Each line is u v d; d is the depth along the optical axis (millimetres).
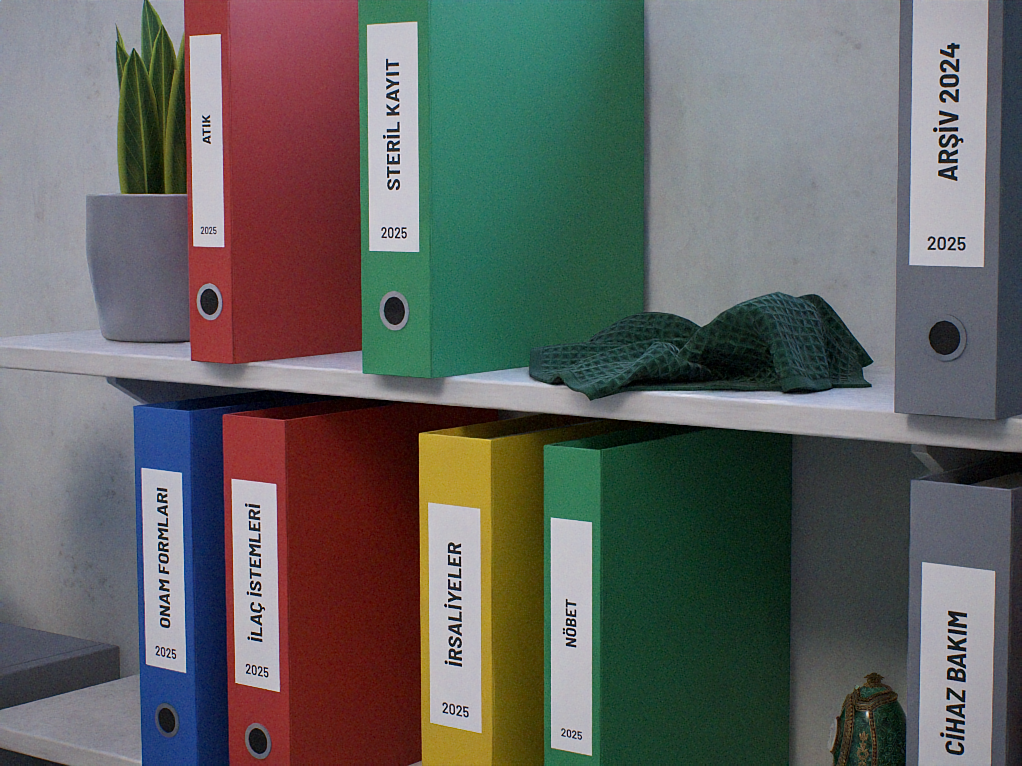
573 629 1490
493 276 1602
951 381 1294
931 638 1317
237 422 1680
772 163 1694
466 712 1558
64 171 2222
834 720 1576
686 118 1740
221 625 1756
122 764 1829
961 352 1287
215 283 1682
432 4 1527
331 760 1717
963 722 1308
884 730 1548
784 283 1696
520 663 1567
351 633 1728
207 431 1730
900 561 1653
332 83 1750
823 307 1609
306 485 1673
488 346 1603
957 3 1269
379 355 1581
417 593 1794
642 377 1471
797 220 1684
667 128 1753
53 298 2250
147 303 1879
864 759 1547
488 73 1582
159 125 1909
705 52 1723
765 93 1692
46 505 2287
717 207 1729
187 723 1746
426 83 1529
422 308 1550
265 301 1703
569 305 1682
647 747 1537
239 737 1710
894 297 1637
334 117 1755
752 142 1703
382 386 1606
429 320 1547
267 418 1661
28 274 2273
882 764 1547
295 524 1665
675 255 1758
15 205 2276
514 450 1545
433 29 1529
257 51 1678
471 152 1572
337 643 1714
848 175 1652
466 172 1569
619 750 1506
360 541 1730
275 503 1661
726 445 1603
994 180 1265
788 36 1675
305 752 1691
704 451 1577
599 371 1490
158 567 1752
